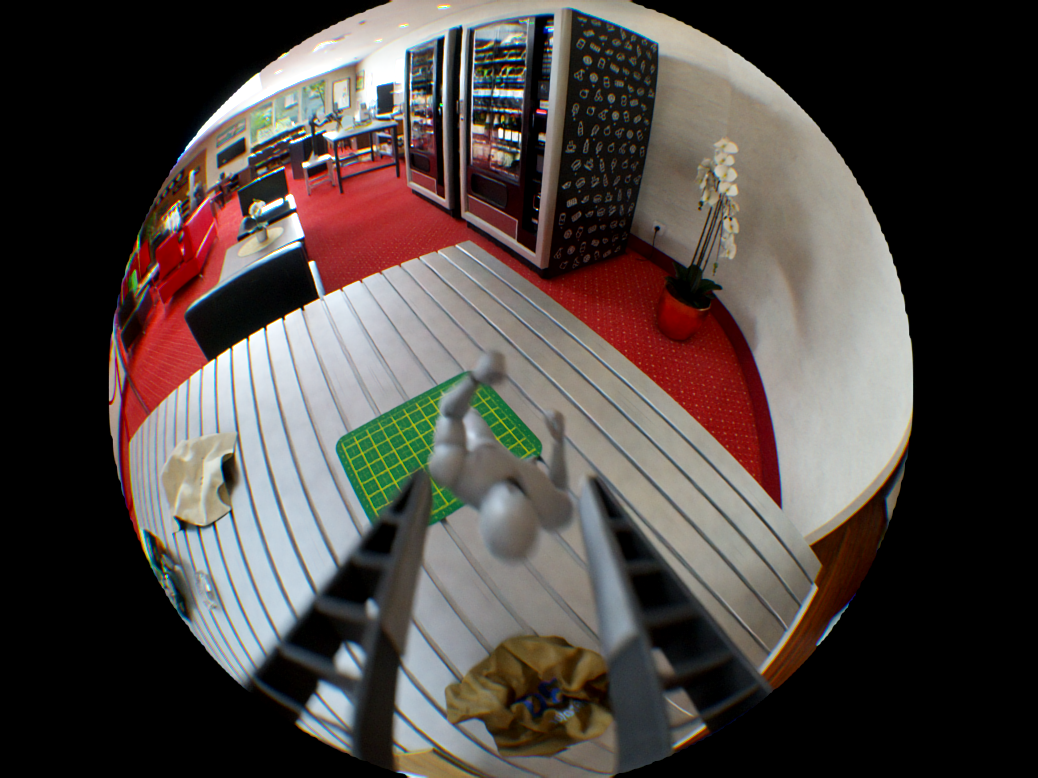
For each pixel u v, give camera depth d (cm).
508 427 58.1
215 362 65.5
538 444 56.2
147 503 34.8
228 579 34.3
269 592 35.6
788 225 113.4
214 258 259.6
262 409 57.5
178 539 34.4
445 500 49.4
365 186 347.1
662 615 5.2
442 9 157.3
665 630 5.4
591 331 74.8
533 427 58.6
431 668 32.9
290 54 104.3
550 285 206.1
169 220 227.8
